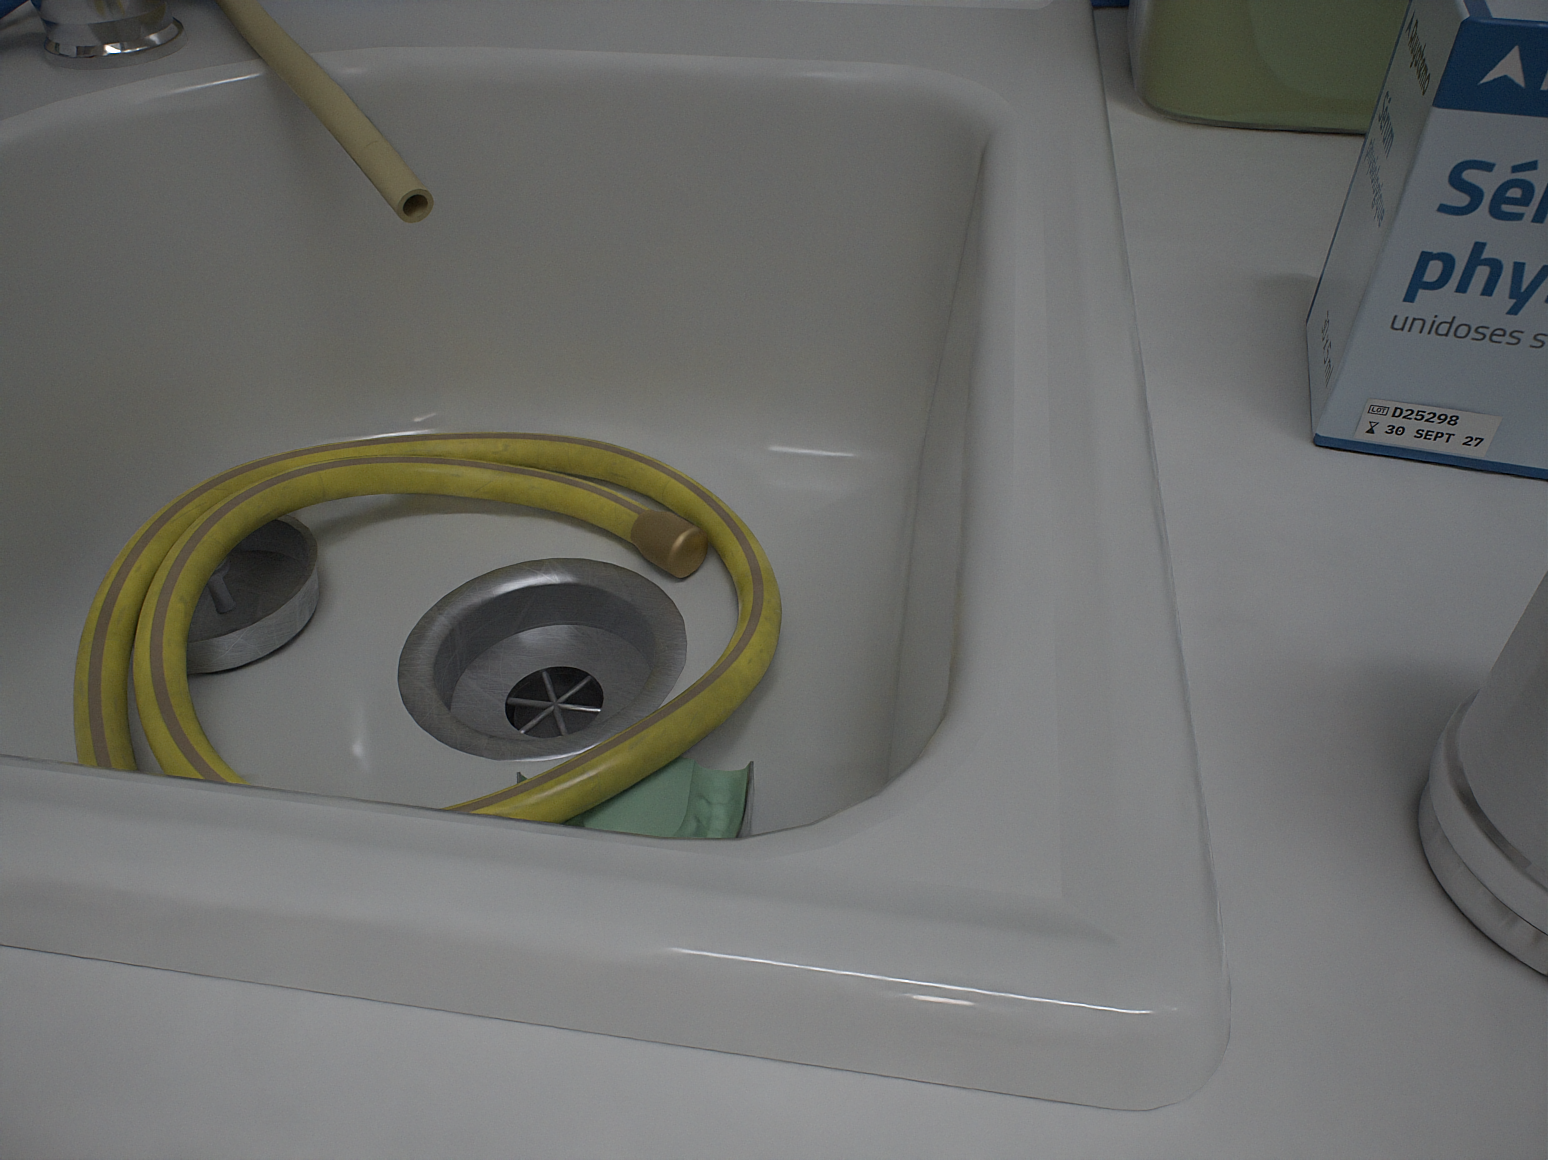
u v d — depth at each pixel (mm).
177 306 486
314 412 542
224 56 472
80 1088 170
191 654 439
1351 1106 165
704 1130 164
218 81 460
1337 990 179
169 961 182
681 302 518
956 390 348
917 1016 164
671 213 495
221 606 469
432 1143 163
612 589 492
